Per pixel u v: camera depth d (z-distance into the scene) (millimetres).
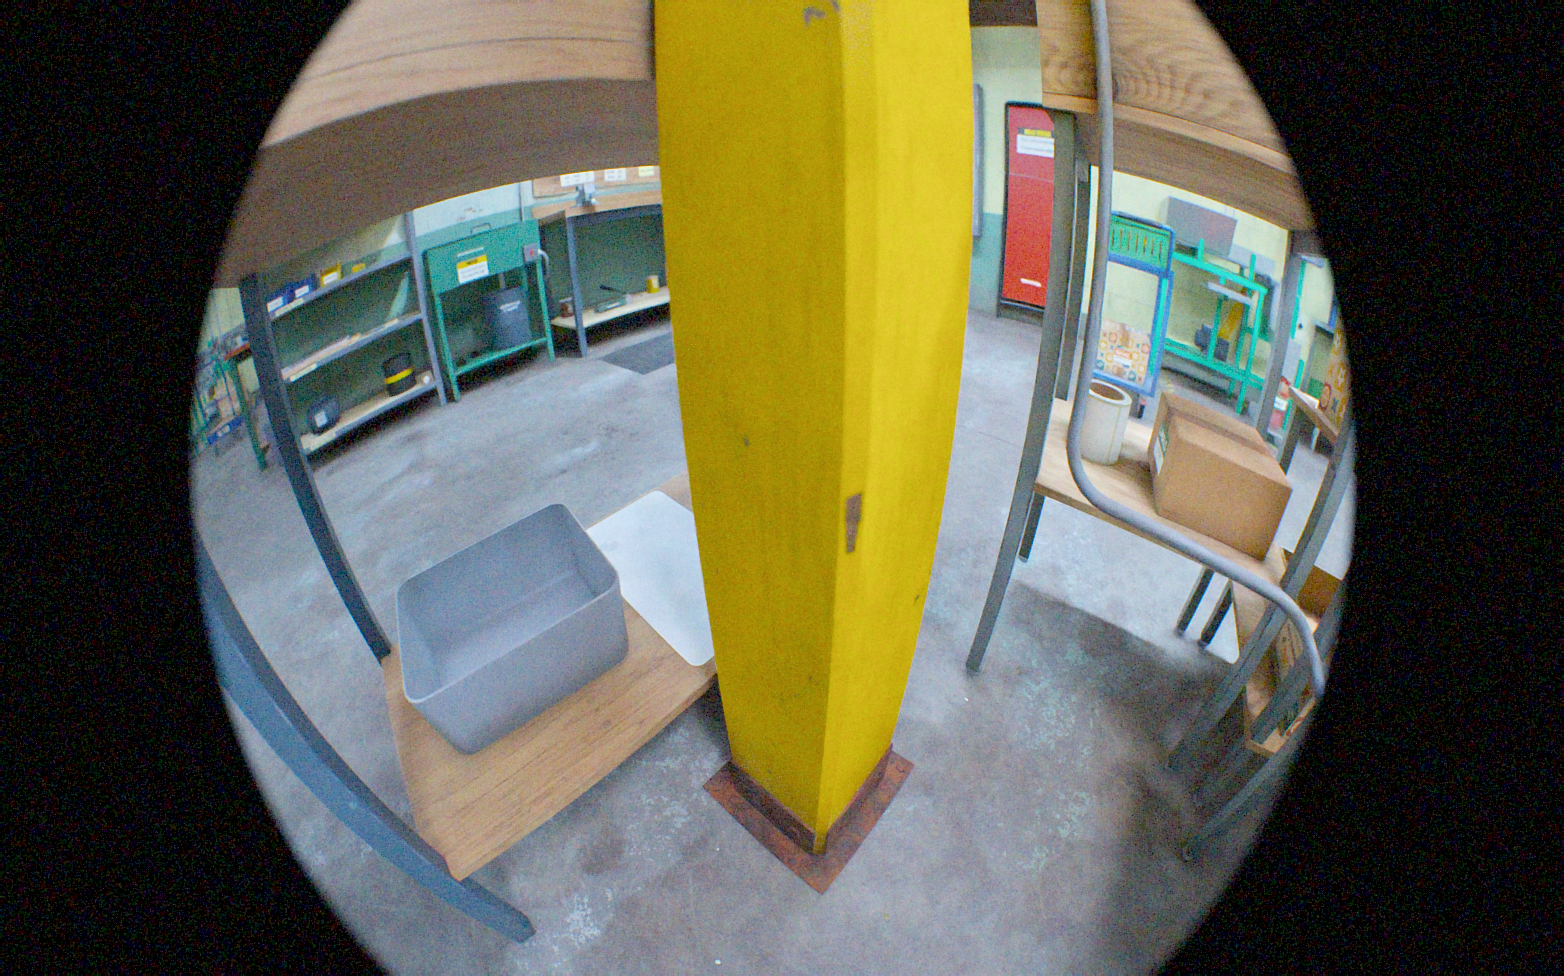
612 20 227
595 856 552
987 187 3197
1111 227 1621
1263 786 263
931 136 233
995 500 1330
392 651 572
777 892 521
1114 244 1643
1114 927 344
